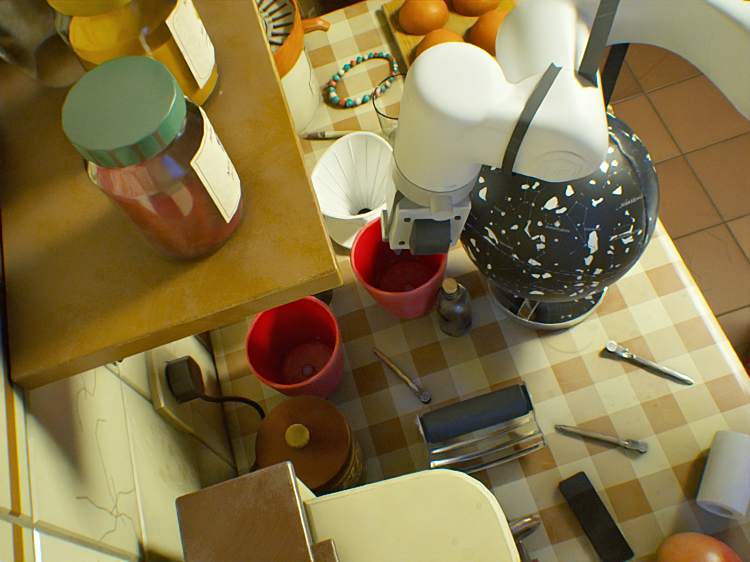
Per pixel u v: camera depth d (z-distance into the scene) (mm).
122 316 454
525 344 890
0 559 386
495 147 561
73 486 486
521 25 578
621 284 902
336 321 836
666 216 1768
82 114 386
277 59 941
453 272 947
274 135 495
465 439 853
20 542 408
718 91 1893
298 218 463
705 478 763
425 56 558
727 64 540
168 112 377
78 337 453
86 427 534
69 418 512
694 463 800
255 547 519
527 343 890
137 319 452
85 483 504
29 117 541
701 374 839
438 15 1094
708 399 826
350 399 897
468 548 511
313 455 749
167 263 465
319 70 1131
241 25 544
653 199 718
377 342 923
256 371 828
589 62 550
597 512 786
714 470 758
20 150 528
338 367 855
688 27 561
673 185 1800
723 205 1756
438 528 520
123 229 483
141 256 471
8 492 412
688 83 1918
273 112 504
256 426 902
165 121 377
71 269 476
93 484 515
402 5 1113
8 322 467
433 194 640
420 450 856
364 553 522
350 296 957
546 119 542
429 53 559
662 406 832
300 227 460
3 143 534
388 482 541
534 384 867
